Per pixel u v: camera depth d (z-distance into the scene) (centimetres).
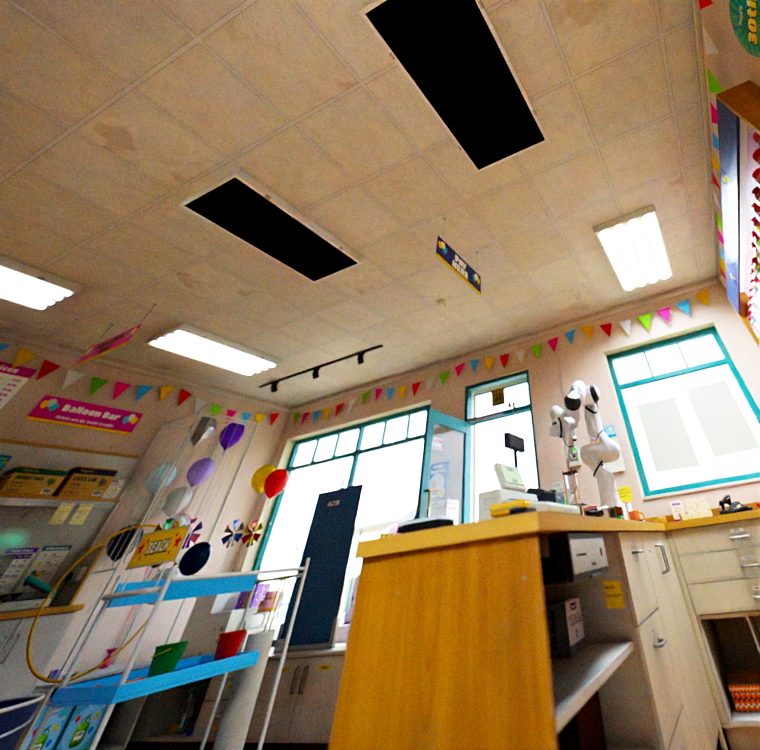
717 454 314.7
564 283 384.4
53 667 302.3
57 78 191.4
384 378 518.6
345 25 186.5
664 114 244.1
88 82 194.3
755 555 217.6
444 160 253.9
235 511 452.0
